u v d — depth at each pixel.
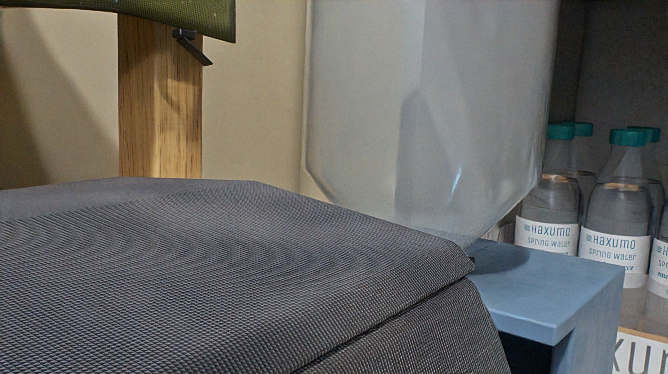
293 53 1.178
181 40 0.418
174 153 0.472
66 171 0.851
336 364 0.161
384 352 0.176
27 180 0.810
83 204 0.228
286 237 0.216
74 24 0.831
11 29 0.769
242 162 1.112
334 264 0.197
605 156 0.901
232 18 0.447
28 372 0.120
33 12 0.787
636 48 0.863
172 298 0.159
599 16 0.885
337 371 0.159
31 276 0.160
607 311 0.414
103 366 0.125
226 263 0.186
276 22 1.130
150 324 0.144
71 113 0.845
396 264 0.205
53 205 0.229
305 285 0.178
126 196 0.247
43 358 0.125
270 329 0.152
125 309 0.150
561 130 0.658
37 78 0.802
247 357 0.142
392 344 0.180
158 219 0.217
